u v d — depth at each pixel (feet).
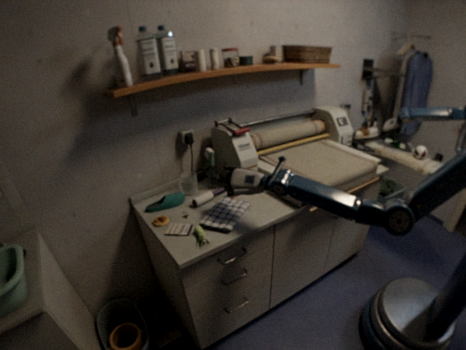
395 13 4.685
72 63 2.803
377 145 5.387
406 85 5.137
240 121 4.779
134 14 2.768
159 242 3.839
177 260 3.420
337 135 5.034
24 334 2.757
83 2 2.345
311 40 4.312
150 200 4.628
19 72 2.493
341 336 5.241
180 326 5.862
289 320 5.684
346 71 5.226
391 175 8.426
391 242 7.098
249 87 4.412
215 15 3.278
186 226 3.895
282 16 3.733
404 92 5.302
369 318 4.956
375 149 5.256
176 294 4.577
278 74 4.508
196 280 3.828
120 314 5.635
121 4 2.594
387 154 5.039
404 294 4.666
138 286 5.844
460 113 3.535
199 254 3.460
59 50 2.602
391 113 7.089
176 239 3.732
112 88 3.314
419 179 7.507
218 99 4.281
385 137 5.134
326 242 5.267
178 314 5.540
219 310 4.572
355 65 5.233
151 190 4.648
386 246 6.999
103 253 4.897
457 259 6.320
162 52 3.066
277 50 3.900
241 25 3.566
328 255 5.649
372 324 4.821
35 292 2.797
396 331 4.196
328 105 5.303
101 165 3.942
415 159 4.789
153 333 5.782
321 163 4.367
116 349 4.517
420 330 4.066
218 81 4.064
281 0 3.509
